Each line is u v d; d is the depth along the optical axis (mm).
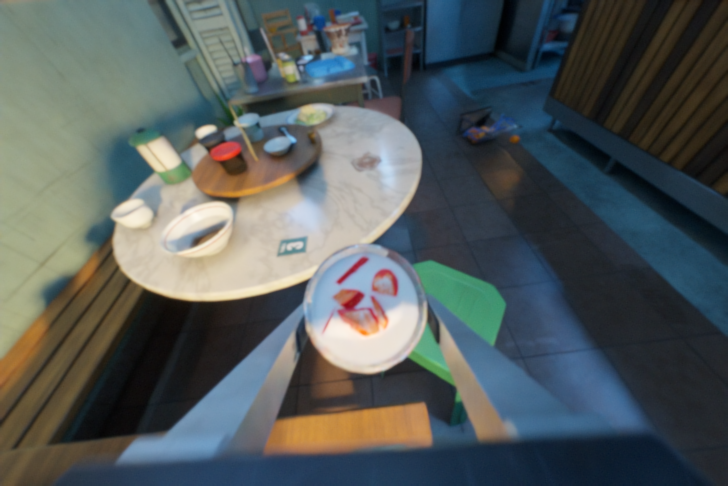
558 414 65
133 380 1098
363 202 557
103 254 1023
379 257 157
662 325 966
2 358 752
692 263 1117
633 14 1242
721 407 788
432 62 3427
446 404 888
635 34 1247
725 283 1040
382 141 739
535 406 68
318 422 292
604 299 1062
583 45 1533
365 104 1769
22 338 792
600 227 1315
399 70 3720
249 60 1318
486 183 1684
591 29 1467
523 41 2905
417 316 144
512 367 83
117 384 1056
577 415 61
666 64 1141
